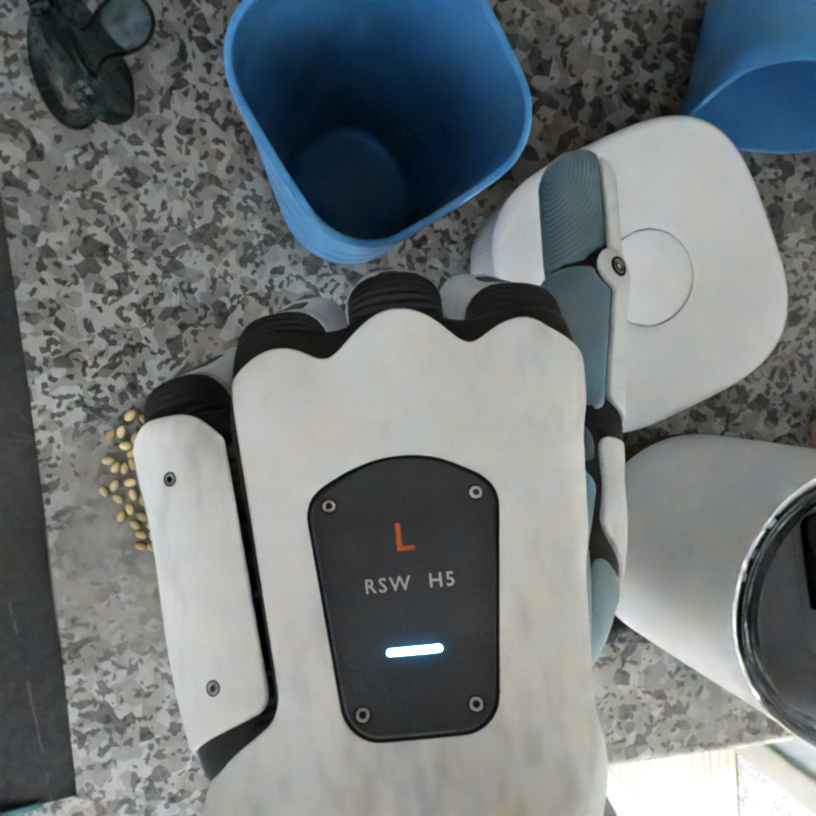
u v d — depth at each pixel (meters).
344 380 0.118
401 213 0.272
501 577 0.109
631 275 0.254
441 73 0.209
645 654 0.311
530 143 0.281
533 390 0.116
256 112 0.203
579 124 0.283
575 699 0.106
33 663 0.269
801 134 0.291
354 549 0.110
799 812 1.361
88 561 0.271
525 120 0.180
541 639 0.107
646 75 0.286
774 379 0.307
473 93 0.200
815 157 0.300
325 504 0.112
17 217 0.256
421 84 0.222
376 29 0.209
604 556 0.122
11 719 0.269
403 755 0.102
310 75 0.219
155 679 0.279
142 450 0.120
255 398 0.117
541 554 0.110
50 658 0.271
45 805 0.277
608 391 0.141
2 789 0.270
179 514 0.115
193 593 0.112
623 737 0.313
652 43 0.285
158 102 0.259
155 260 0.264
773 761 1.216
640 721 0.313
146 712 0.280
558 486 0.114
